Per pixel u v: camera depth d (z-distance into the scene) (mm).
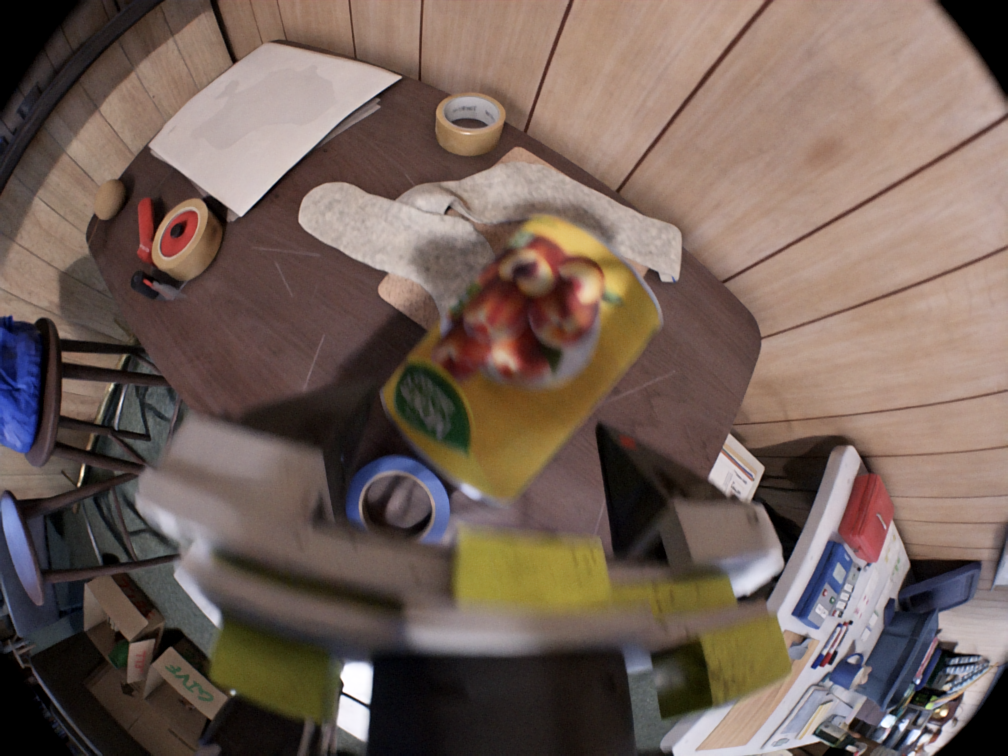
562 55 342
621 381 455
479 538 63
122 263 344
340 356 401
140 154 362
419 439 129
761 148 298
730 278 519
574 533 419
